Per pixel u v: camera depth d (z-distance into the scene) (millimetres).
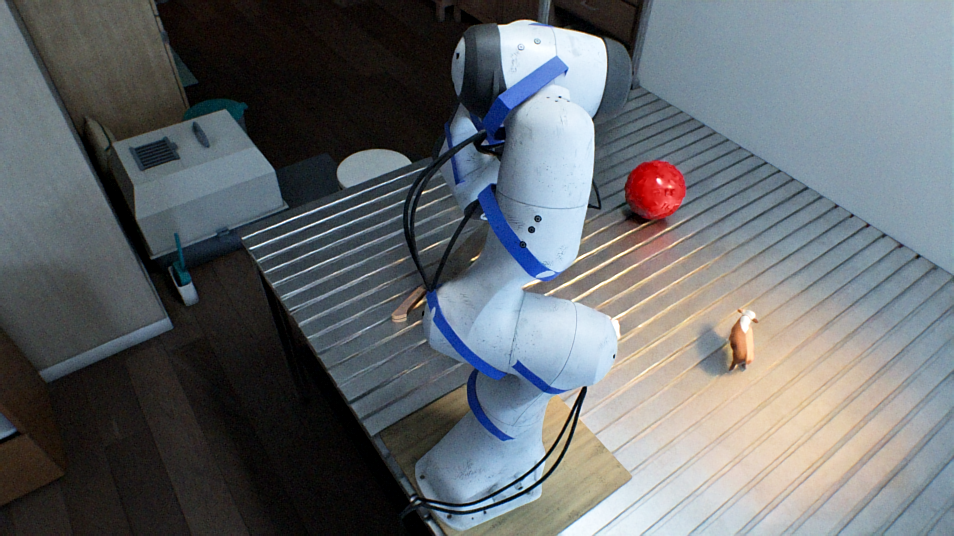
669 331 1282
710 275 1395
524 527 977
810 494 1042
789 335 1281
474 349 784
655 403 1158
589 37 729
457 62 716
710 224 1521
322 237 1444
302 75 3382
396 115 3131
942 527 1008
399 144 2957
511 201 701
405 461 1049
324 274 1362
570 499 1011
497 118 699
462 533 968
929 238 1430
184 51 3537
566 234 710
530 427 906
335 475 1801
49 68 2267
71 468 1788
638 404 1159
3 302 1745
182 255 2139
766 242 1478
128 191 2122
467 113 967
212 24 3782
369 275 1369
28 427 1590
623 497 1030
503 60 694
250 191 2291
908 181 1418
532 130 667
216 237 2322
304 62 3483
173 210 2153
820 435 1121
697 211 1550
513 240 713
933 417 1153
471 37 702
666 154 1720
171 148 2202
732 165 1702
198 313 2205
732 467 1073
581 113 677
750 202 1587
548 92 701
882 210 1495
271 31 3737
